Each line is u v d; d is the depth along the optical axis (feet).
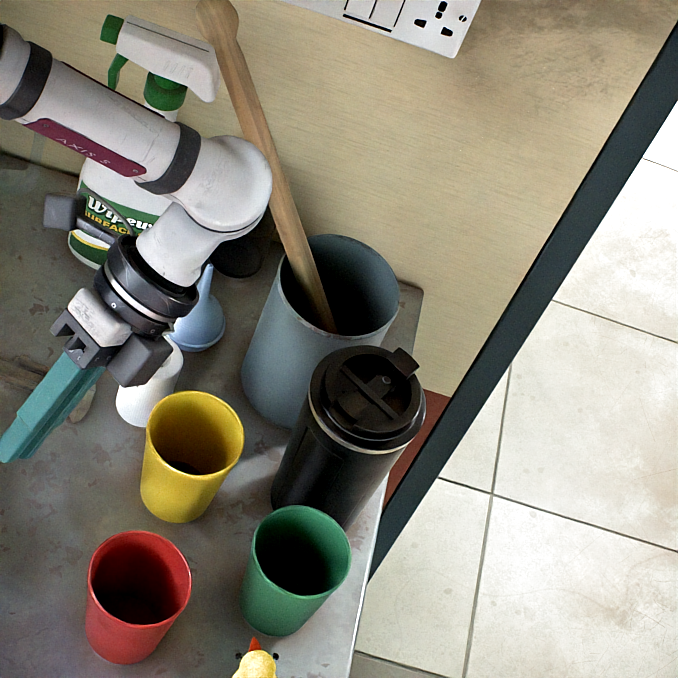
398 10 3.586
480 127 3.995
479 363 4.807
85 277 4.254
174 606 3.589
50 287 4.204
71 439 3.964
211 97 3.700
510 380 7.751
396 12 3.592
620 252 8.455
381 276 3.987
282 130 4.149
